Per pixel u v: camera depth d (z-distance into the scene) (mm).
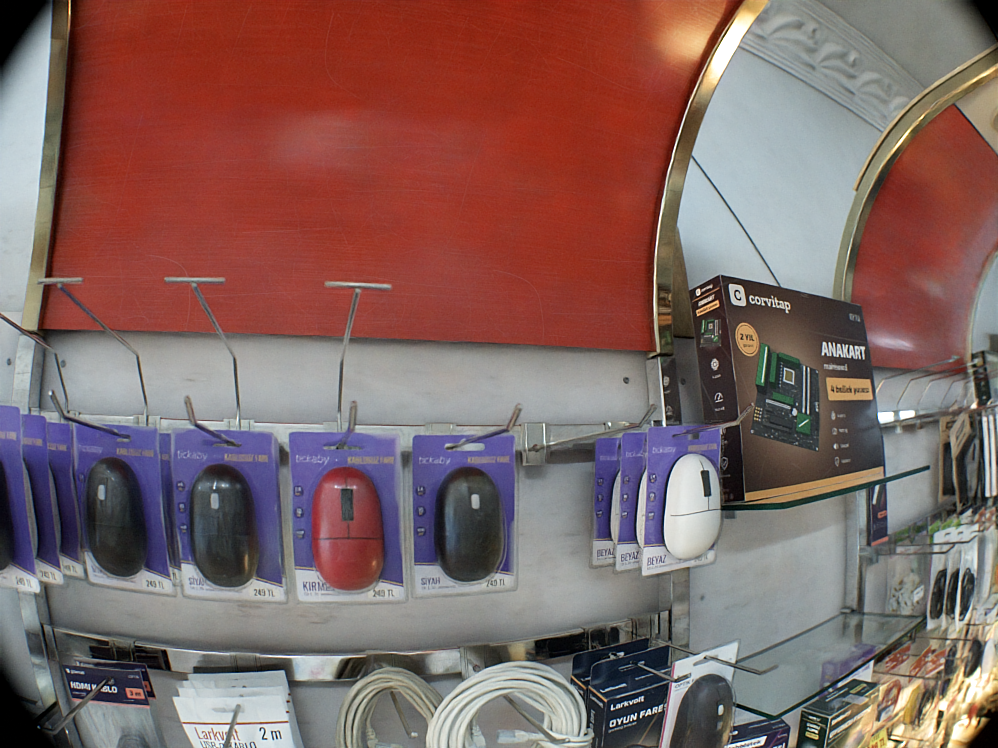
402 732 473
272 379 514
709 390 619
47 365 417
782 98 1013
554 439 583
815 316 662
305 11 411
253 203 496
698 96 562
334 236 532
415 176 546
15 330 404
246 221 497
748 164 884
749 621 652
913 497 863
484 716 507
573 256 626
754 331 605
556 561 577
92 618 380
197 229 479
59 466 336
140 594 412
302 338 534
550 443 534
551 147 578
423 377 571
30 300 393
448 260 577
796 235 889
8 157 432
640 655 484
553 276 619
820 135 1039
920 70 1089
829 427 628
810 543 721
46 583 365
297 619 469
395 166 536
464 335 577
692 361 701
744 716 618
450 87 511
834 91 1129
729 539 665
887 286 864
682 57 531
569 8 468
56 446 336
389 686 411
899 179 725
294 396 519
